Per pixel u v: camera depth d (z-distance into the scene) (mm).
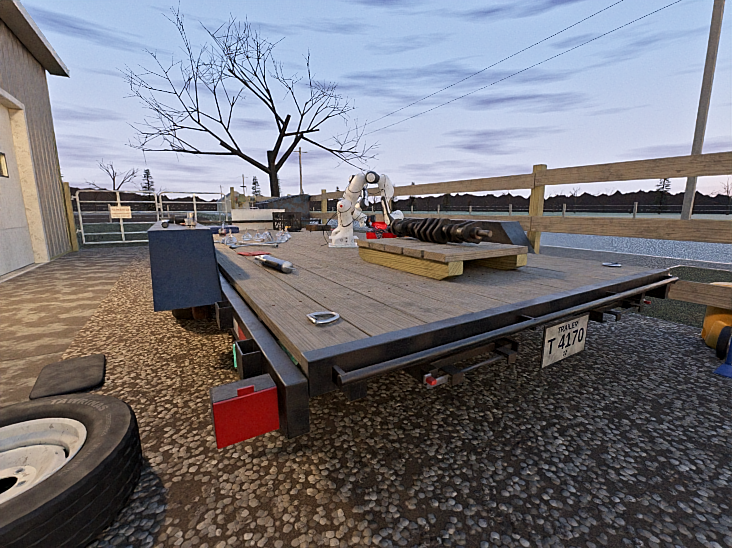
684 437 1243
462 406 1457
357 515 930
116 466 901
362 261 2001
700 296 2042
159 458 1138
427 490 1015
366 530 885
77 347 2052
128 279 4080
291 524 901
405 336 807
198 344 2117
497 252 1576
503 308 1039
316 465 1115
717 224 1945
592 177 2513
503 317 1002
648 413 1396
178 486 1022
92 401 1127
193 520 909
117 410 1086
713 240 1966
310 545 844
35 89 5644
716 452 1161
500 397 1527
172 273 1399
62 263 5286
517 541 853
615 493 997
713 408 1425
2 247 4353
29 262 5137
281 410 699
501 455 1162
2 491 986
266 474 1075
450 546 842
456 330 897
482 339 873
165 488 1014
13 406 1097
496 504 965
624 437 1248
